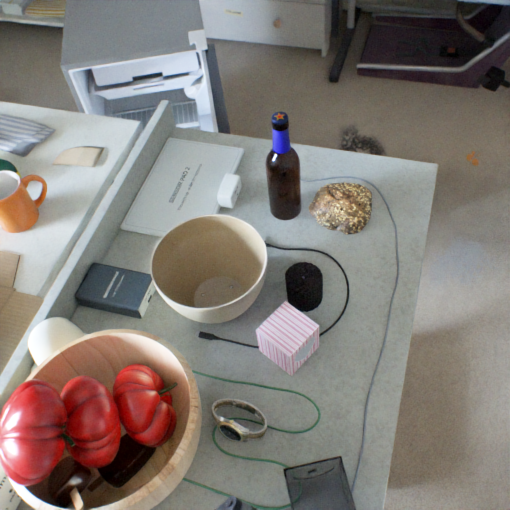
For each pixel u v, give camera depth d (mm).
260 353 921
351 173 1135
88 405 691
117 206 1069
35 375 773
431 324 1747
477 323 1738
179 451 685
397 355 901
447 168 2116
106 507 653
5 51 2779
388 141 2221
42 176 1197
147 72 1810
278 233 1061
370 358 902
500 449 1518
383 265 1002
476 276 1835
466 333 1721
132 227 1082
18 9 2676
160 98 2158
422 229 1041
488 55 2212
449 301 1789
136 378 762
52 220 1123
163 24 1715
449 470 1496
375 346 913
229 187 1092
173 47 1643
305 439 835
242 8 2458
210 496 799
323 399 868
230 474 814
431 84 2398
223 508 434
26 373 888
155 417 751
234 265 995
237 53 2628
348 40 2564
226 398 860
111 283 982
